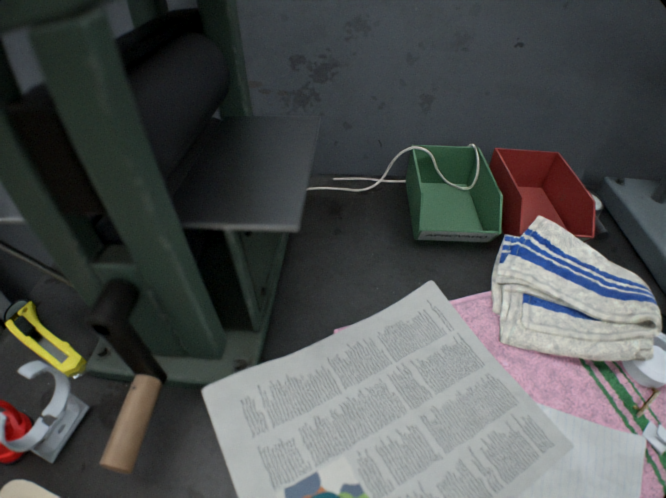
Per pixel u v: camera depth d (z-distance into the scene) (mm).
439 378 345
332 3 471
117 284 258
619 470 272
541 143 593
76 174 201
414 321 394
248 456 299
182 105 269
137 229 228
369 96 562
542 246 428
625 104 526
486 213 492
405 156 634
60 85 160
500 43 488
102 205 219
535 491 269
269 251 401
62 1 132
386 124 594
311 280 447
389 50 511
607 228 512
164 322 306
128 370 339
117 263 258
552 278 397
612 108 534
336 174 621
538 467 282
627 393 324
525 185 573
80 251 249
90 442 305
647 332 316
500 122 575
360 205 556
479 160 525
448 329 384
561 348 346
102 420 321
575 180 479
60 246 245
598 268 406
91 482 280
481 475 281
